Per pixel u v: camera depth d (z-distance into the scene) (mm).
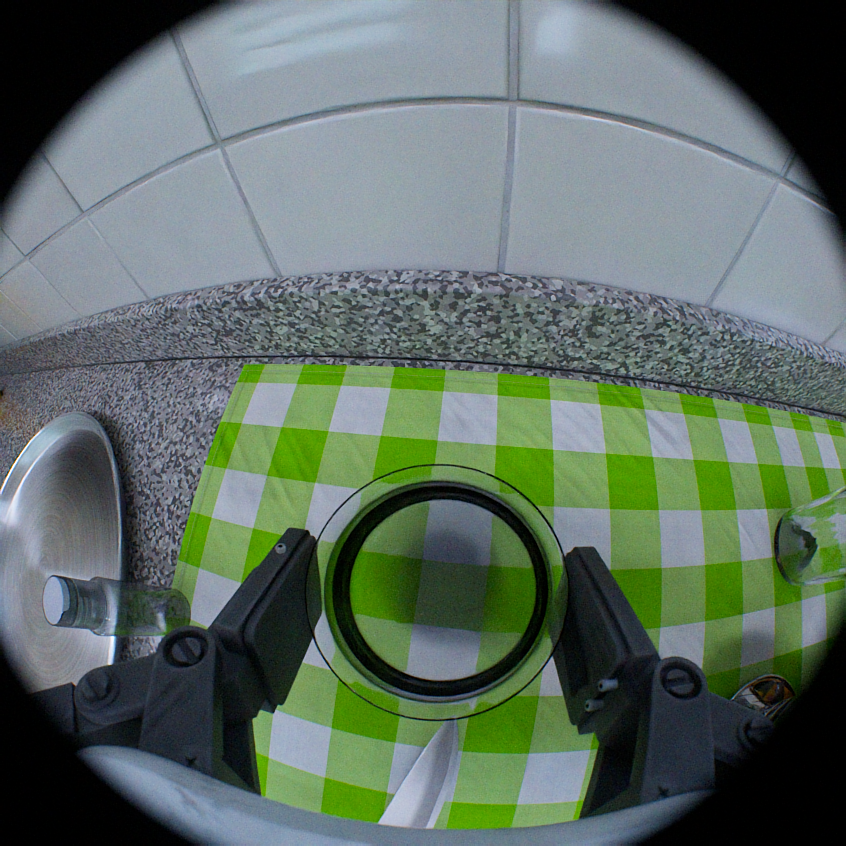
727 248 127
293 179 146
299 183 148
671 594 154
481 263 188
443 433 220
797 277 116
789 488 164
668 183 110
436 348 235
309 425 233
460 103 105
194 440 239
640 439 202
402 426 225
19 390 343
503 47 76
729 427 196
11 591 178
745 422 195
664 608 151
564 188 133
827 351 140
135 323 235
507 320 199
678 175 104
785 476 169
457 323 209
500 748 128
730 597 143
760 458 180
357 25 72
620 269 168
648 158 103
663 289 170
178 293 226
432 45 80
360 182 147
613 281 177
